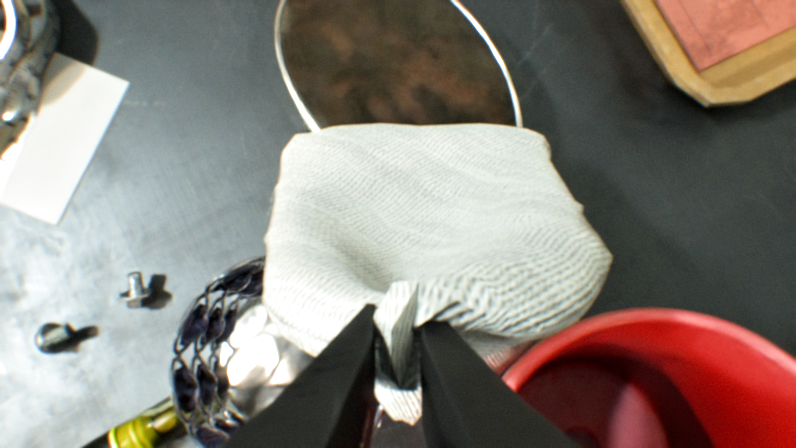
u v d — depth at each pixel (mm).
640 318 180
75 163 283
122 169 284
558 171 285
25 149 284
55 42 289
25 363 269
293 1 263
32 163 283
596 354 239
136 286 265
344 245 160
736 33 291
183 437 265
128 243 278
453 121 252
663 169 286
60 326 262
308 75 254
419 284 113
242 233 279
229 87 290
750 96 260
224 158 285
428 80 253
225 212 281
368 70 254
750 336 179
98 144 285
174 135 286
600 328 180
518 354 229
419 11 259
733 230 281
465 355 102
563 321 123
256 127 287
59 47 293
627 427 259
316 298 129
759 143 288
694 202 283
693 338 191
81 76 290
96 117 286
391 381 120
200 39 294
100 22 295
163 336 272
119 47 293
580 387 262
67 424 265
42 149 284
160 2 297
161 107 289
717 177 285
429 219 188
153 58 292
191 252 278
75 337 271
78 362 269
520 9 298
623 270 278
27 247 277
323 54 256
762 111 291
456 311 112
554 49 295
